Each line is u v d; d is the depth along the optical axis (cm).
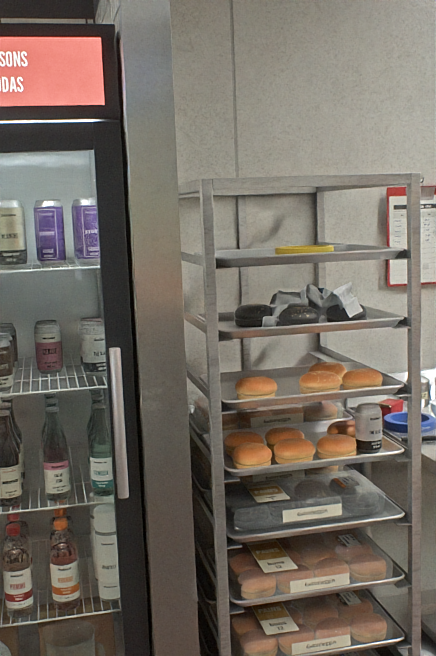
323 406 227.3
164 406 175.7
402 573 200.2
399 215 254.0
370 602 221.4
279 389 202.1
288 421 223.4
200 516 255.7
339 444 192.6
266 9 238.8
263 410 224.9
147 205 169.1
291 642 196.9
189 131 238.6
